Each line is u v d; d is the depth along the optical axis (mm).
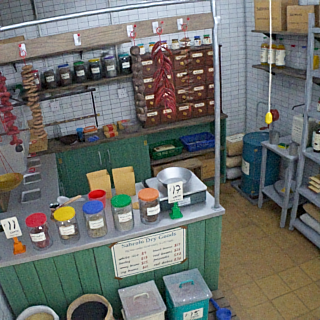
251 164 2968
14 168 2003
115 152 3041
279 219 2727
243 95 3464
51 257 1595
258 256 2373
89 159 3021
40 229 1595
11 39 2602
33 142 2909
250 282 2156
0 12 2705
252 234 2620
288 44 2587
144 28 1241
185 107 3080
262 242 2506
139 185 2054
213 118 3076
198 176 3135
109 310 1550
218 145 1528
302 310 1839
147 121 3067
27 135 2529
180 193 1630
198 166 3024
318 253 2253
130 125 3169
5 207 2056
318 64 2169
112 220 1746
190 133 3498
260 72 3100
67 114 3193
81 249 1595
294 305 1890
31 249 1612
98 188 1919
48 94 3079
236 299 2048
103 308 1632
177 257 1752
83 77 2895
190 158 3424
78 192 3138
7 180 1787
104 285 1737
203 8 3008
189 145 3230
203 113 3141
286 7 2308
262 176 2790
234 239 2608
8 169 1998
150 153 3328
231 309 1750
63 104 3145
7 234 1558
